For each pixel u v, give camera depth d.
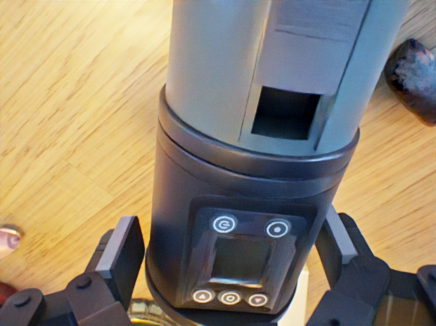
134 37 0.178
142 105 0.199
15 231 0.236
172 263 0.134
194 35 0.092
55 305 0.119
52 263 0.270
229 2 0.082
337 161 0.106
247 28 0.082
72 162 0.219
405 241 0.267
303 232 0.123
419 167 0.229
